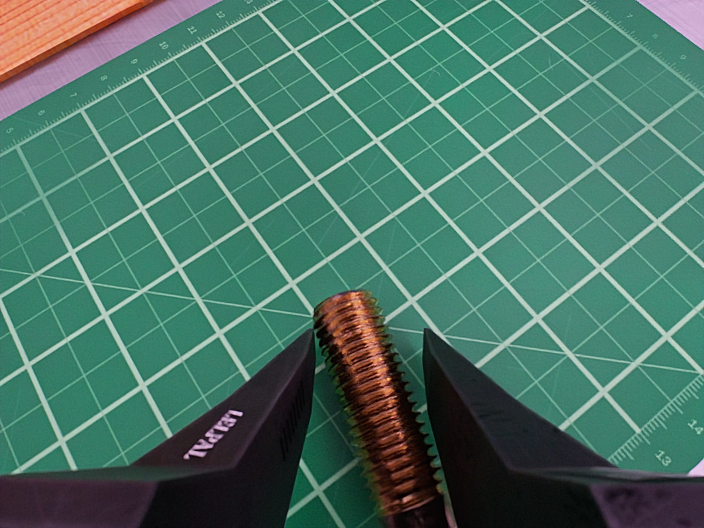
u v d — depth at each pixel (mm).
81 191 153
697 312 130
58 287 141
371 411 106
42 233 148
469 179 149
